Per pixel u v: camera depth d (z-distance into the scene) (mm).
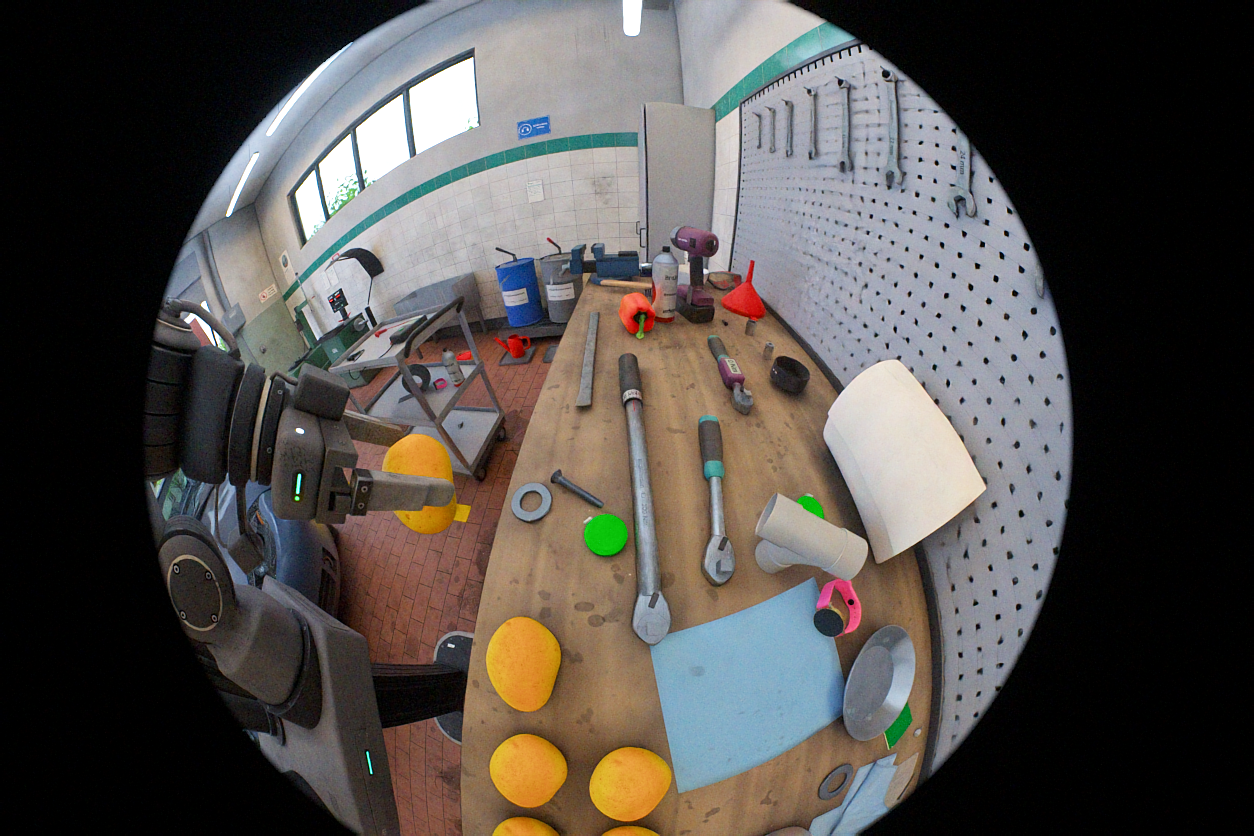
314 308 2112
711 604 231
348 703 81
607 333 615
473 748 118
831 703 114
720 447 342
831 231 336
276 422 58
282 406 64
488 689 173
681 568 262
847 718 81
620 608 238
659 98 885
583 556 279
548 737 141
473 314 2623
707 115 617
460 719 448
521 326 2293
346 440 96
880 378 209
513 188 1590
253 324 1205
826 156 219
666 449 373
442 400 1059
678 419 411
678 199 1074
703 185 980
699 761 111
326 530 837
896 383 190
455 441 1360
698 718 148
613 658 203
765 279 714
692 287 576
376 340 926
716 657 191
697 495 322
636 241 2008
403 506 130
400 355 698
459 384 1104
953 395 142
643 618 212
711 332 609
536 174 1503
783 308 640
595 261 870
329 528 953
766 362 518
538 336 2313
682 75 642
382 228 1605
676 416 416
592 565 272
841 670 138
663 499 322
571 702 170
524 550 285
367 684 126
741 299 677
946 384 162
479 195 1597
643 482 308
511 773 80
